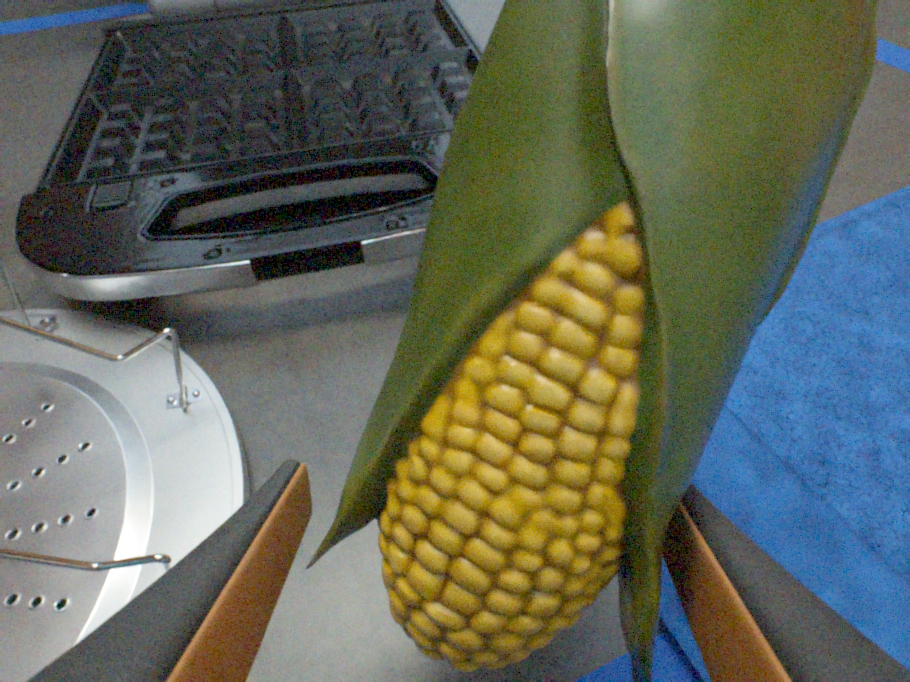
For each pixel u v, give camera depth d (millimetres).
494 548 73
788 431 184
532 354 69
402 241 213
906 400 191
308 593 158
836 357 204
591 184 66
